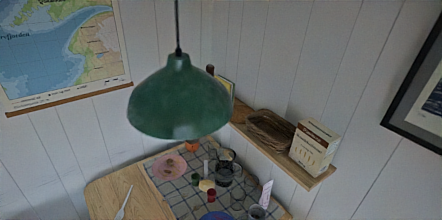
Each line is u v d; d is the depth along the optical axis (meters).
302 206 1.159
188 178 1.320
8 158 1.030
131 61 1.149
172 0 1.122
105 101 1.169
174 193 1.234
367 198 0.859
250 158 1.407
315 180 0.871
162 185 1.272
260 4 0.995
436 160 0.653
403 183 0.742
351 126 0.827
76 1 0.897
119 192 1.225
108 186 1.252
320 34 0.818
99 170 1.346
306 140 0.864
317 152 0.836
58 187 1.243
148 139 1.450
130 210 1.144
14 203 1.144
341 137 0.872
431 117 0.619
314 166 0.866
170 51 1.249
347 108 0.819
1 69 0.862
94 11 0.948
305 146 0.877
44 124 1.050
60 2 0.870
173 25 1.187
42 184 1.182
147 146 1.473
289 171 0.902
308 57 0.885
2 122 0.952
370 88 0.737
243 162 1.484
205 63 1.426
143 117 0.488
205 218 1.113
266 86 1.115
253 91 1.202
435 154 0.651
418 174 0.700
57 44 0.927
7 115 0.938
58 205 1.297
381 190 0.807
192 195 1.230
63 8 0.884
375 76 0.715
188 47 1.302
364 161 0.826
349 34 0.740
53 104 1.019
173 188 1.260
